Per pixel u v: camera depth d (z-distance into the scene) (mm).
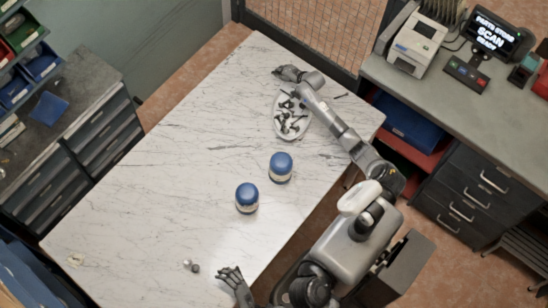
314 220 2760
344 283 1395
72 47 2244
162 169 2010
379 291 1406
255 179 1996
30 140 2043
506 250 2682
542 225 2685
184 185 1981
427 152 2405
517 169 1922
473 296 2569
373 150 1790
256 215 1929
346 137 1871
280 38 3167
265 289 2587
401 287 1313
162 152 2044
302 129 2085
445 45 2193
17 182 1985
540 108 2054
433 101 2058
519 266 2640
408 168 2792
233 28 3351
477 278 2613
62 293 2013
